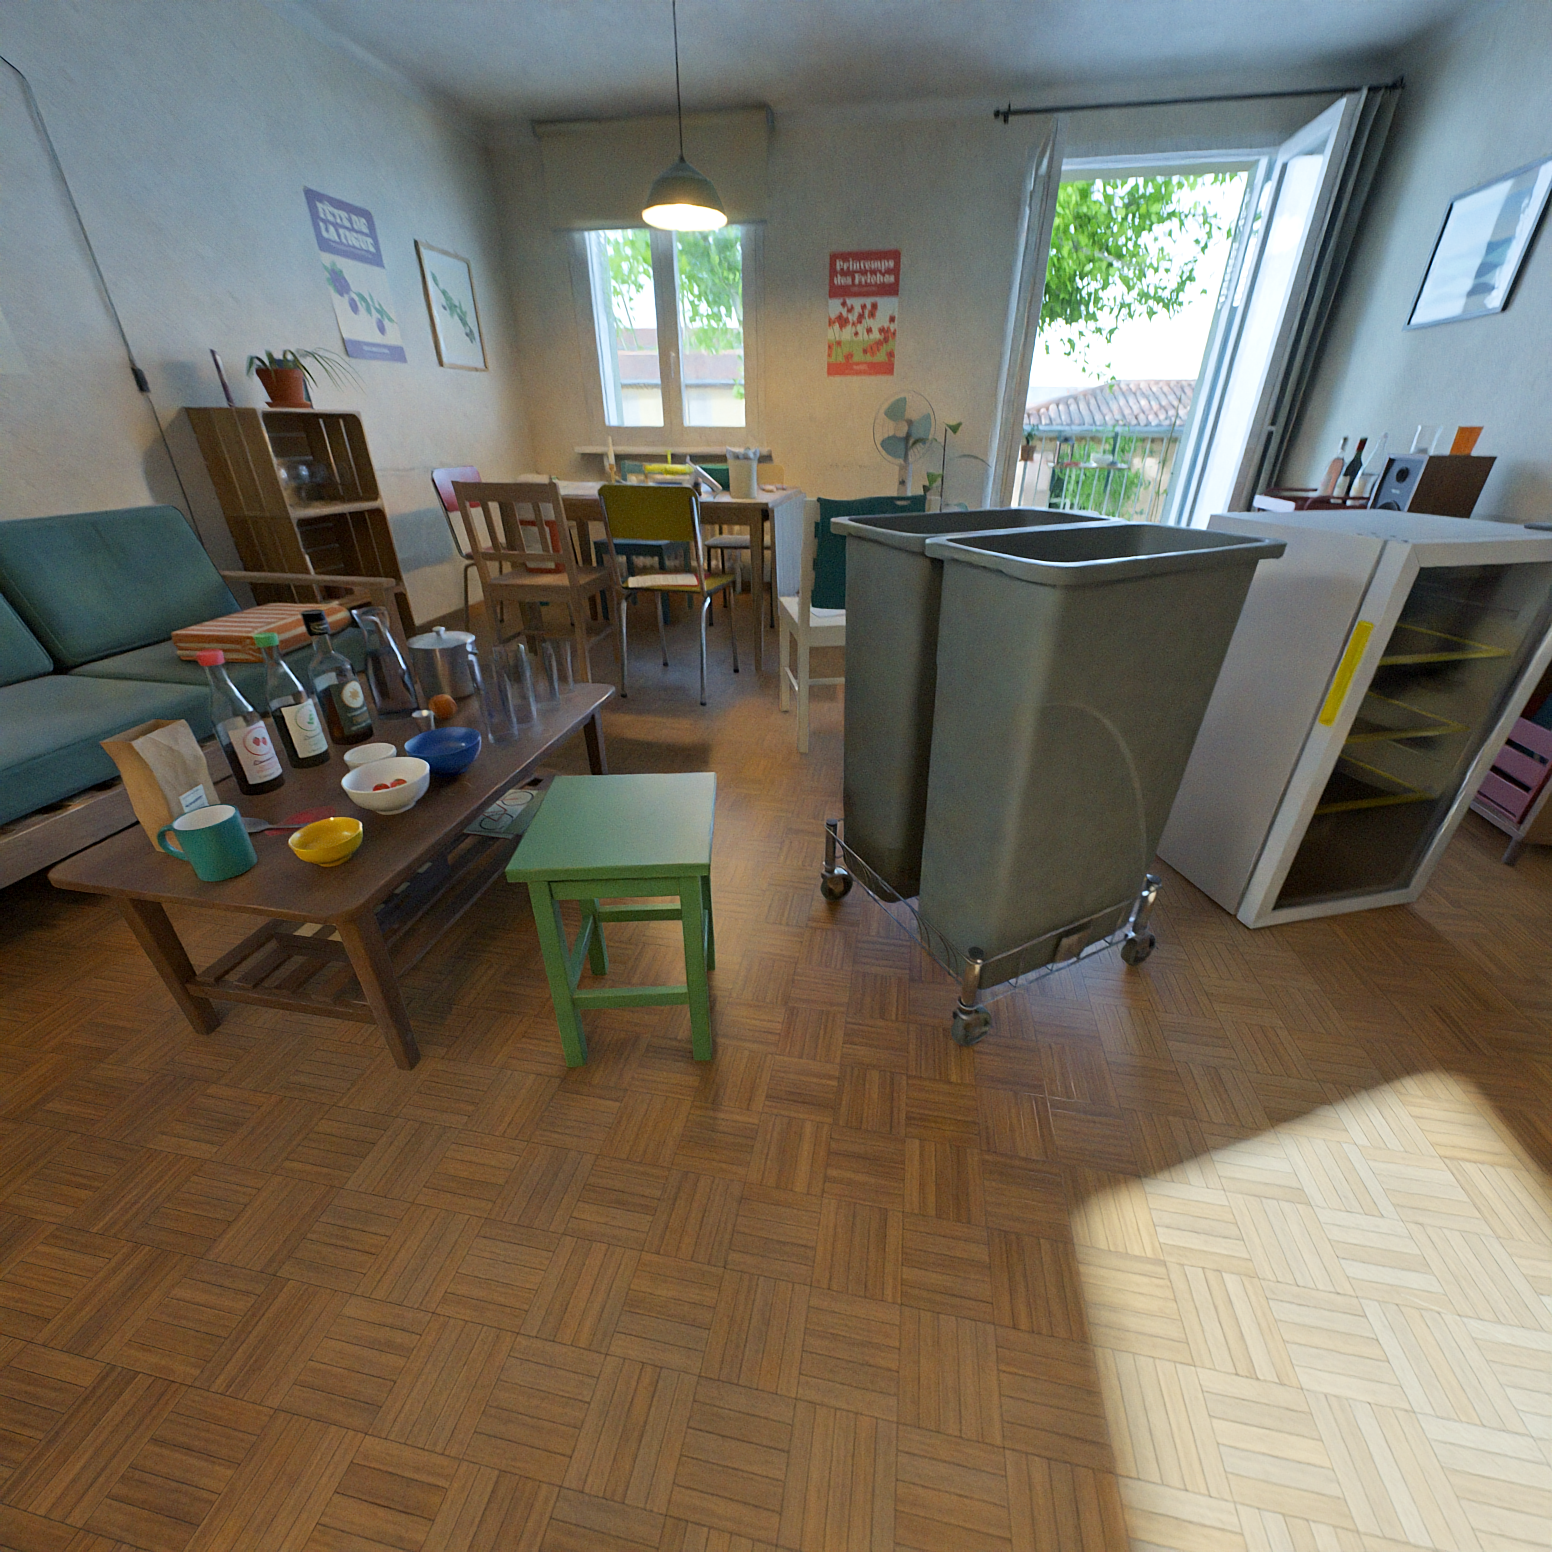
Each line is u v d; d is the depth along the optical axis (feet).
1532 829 5.496
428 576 12.028
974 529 4.564
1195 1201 3.285
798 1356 2.730
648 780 4.021
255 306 8.542
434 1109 3.709
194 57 7.611
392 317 10.712
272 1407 2.581
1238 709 4.913
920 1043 4.121
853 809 4.751
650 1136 3.573
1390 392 9.567
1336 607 4.153
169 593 7.093
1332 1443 2.503
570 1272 2.997
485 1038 4.140
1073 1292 2.937
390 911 4.348
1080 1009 4.367
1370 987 4.551
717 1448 2.483
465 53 9.805
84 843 4.931
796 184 11.974
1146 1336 2.795
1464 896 5.444
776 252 12.481
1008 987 4.537
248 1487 2.387
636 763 7.527
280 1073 3.910
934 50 9.668
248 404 8.563
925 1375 2.677
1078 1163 3.452
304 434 9.375
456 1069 3.940
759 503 9.124
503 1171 3.402
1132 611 3.038
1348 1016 4.325
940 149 11.415
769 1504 2.355
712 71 10.268
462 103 11.327
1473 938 4.994
